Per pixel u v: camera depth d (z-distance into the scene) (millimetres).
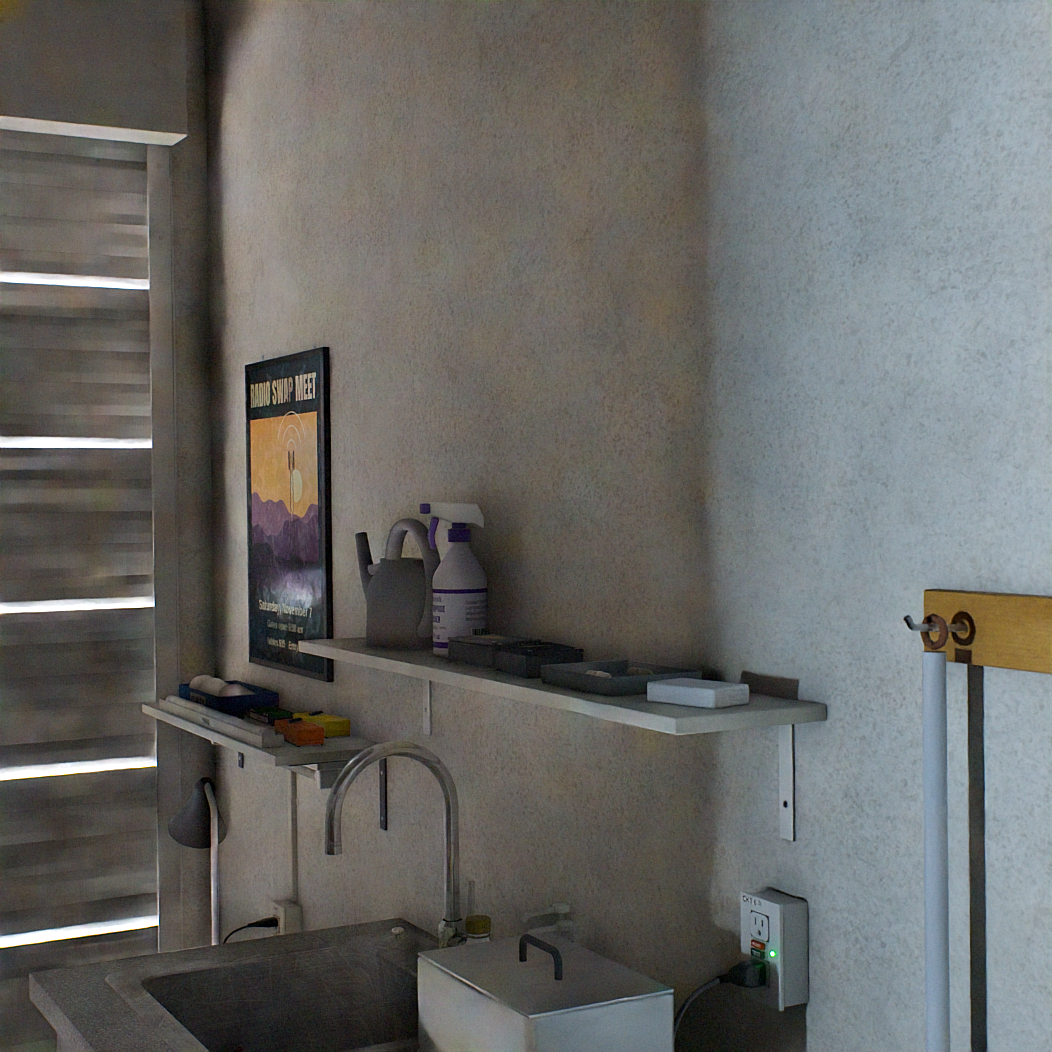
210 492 3682
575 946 1875
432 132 2635
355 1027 2609
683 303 2013
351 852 2992
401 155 2743
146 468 3572
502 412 2439
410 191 2714
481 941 2039
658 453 2068
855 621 1738
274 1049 2557
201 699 3322
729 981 1805
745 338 1901
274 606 3293
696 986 2015
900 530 1674
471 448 2532
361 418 2915
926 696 1545
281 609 3257
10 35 3270
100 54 3355
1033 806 1521
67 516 3495
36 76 3295
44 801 3459
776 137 1844
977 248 1572
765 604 1877
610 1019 1670
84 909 3501
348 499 2975
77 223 3519
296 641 3186
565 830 2294
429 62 2640
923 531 1644
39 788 3452
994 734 1563
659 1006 1699
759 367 1879
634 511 2120
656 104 2058
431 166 2641
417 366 2702
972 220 1577
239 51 3460
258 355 3392
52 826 3465
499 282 2440
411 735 2749
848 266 1738
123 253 3566
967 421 1587
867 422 1716
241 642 3521
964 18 1582
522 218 2373
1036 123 1504
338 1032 2607
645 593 2100
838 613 1763
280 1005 2566
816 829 1803
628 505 2133
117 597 3544
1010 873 1549
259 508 3362
